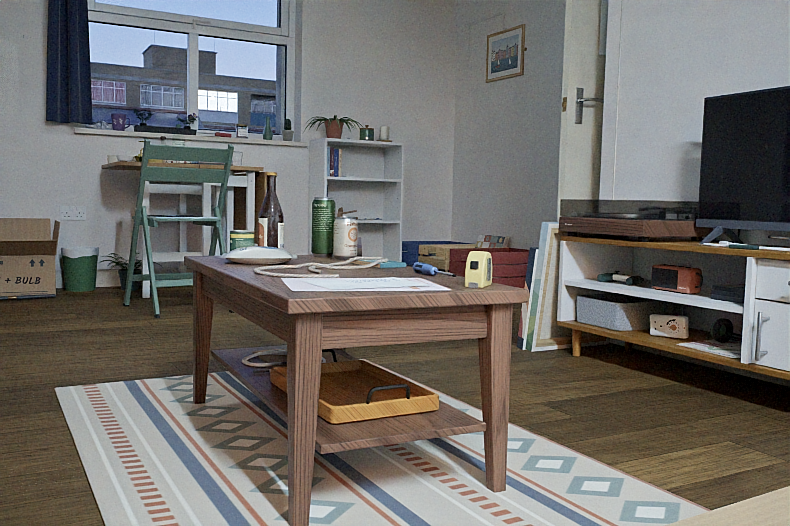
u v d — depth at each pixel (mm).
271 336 3002
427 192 5542
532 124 4787
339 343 1270
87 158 4407
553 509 1353
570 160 3194
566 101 3167
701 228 2503
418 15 5382
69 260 4212
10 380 2205
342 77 5140
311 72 5029
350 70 5164
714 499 1426
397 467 1548
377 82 5270
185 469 1509
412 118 5429
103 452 1588
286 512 1314
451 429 1373
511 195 4996
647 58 2855
